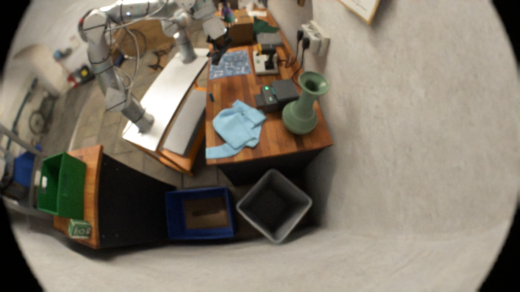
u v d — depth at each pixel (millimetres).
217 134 765
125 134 878
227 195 1150
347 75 606
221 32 683
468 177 134
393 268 206
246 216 868
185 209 1312
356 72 542
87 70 2093
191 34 2681
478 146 111
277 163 954
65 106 1911
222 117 777
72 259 187
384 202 456
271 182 1260
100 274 211
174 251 776
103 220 451
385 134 446
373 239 456
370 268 266
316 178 1126
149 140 867
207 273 444
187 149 1388
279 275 427
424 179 281
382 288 159
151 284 286
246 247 879
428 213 248
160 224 979
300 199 1034
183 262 574
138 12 400
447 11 103
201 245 1057
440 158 229
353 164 666
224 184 1467
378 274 218
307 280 335
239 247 897
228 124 745
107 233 443
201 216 1296
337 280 281
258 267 511
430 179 259
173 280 346
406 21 241
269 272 460
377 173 501
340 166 787
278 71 972
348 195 715
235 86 904
